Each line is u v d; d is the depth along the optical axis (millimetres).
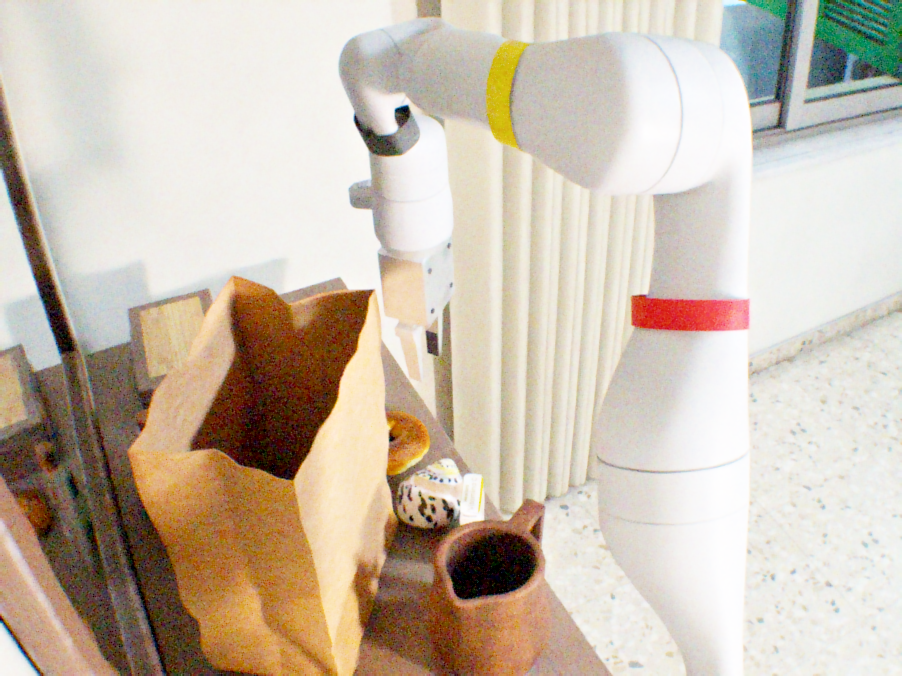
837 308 2645
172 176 1469
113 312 1562
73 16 1227
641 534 499
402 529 1109
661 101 447
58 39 1236
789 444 2373
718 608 502
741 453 498
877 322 2775
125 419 1262
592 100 456
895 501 2191
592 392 2067
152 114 1387
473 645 855
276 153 1537
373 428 918
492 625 838
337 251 1715
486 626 839
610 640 1929
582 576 2070
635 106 442
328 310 909
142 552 1076
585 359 2001
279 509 730
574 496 2262
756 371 2598
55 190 1378
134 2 1262
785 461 2325
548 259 1774
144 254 1527
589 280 1868
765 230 2260
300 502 716
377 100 723
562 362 1968
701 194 505
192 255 1575
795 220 2296
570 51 472
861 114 2302
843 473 2280
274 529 757
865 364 2617
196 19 1327
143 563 1063
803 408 2479
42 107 1286
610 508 515
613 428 507
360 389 874
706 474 486
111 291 1536
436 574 846
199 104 1416
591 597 2023
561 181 1678
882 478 2257
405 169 783
